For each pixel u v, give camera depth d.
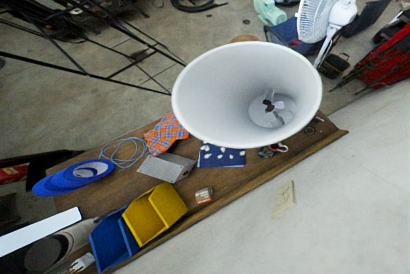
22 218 1.180
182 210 0.445
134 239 0.387
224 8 2.015
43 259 0.357
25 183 1.270
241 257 0.189
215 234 0.285
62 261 1.085
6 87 1.604
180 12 1.994
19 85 1.612
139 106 1.514
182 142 0.536
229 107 0.399
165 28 1.893
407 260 0.103
